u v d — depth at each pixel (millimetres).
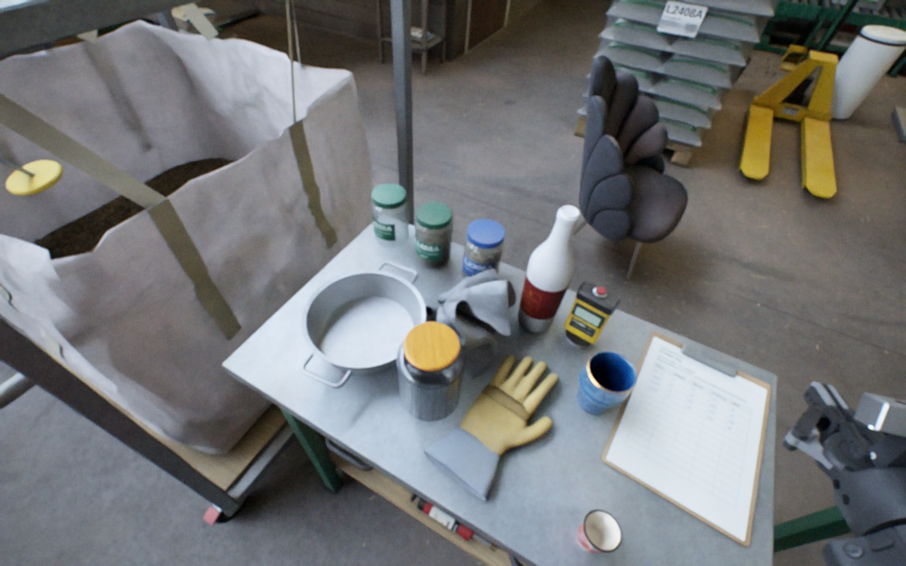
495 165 2800
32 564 1270
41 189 906
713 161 2929
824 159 2829
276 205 1019
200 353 982
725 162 2926
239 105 1487
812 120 3205
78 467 1456
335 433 698
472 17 3937
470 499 638
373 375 773
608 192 1830
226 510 1197
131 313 815
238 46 1331
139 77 1431
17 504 1376
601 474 668
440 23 3759
